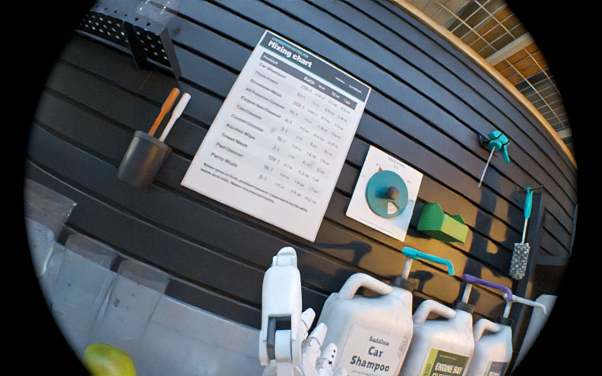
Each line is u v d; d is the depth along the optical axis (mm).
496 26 765
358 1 671
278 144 544
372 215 581
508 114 788
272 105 551
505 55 819
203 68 529
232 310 484
